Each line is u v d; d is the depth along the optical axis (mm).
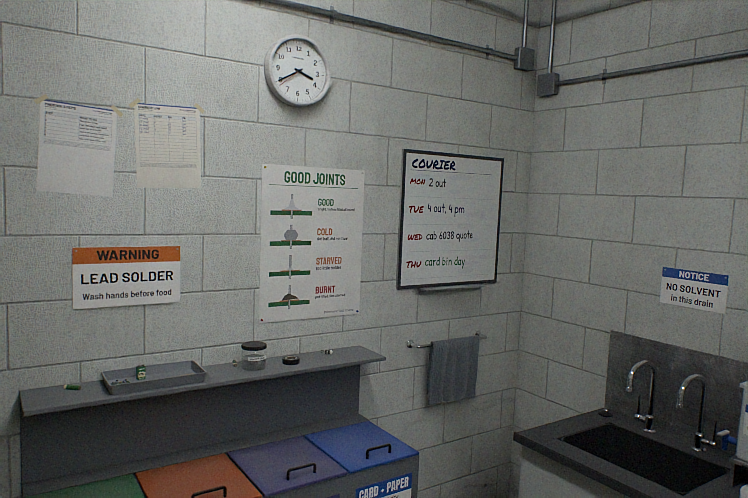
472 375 2803
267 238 2219
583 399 2760
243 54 2097
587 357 2737
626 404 2560
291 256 2283
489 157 2809
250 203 2170
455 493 2939
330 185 2348
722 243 2227
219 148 2083
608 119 2619
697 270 2307
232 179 2122
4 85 1707
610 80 2607
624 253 2568
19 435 1822
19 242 1769
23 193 1761
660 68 2393
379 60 2422
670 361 2391
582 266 2749
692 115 2311
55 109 1785
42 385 1844
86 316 1895
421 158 2580
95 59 1833
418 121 2568
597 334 2689
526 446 2264
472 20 2682
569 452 2159
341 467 2024
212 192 2085
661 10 2406
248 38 2101
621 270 2582
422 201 2608
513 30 2834
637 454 2361
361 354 2367
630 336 2537
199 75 2018
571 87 2779
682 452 2212
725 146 2211
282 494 1866
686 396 2340
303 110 2252
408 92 2522
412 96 2536
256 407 2254
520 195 2981
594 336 2703
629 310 2554
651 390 2375
